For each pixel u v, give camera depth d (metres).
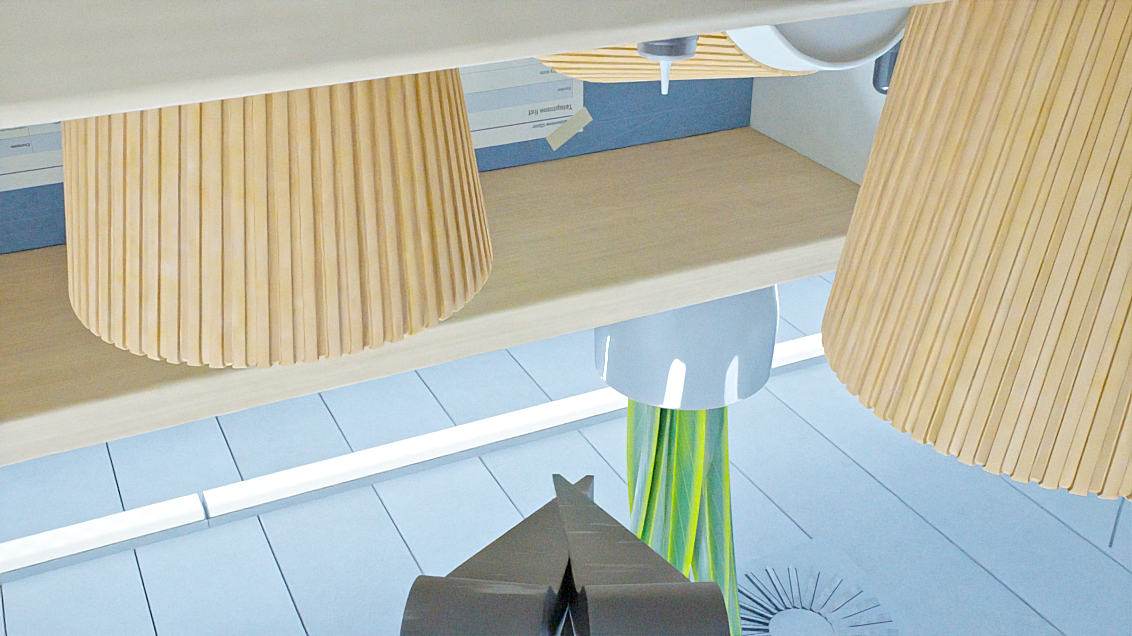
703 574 1.061
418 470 3.171
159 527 2.905
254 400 0.682
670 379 0.920
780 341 3.791
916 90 0.226
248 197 0.245
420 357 0.718
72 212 0.269
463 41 0.071
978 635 2.626
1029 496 3.071
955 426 0.225
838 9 0.082
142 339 0.261
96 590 2.763
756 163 0.946
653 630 0.163
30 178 0.785
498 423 3.275
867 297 0.240
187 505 2.953
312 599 2.734
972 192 0.213
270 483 3.033
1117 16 0.190
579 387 3.548
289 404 3.469
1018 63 0.202
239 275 0.250
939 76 0.217
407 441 3.199
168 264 0.251
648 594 0.167
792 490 3.096
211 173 0.242
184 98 0.065
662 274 0.774
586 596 0.167
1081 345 0.209
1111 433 0.212
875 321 0.238
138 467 3.194
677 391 0.924
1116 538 2.920
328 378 0.697
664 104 0.976
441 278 0.273
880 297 0.236
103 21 0.061
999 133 0.207
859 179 0.903
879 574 2.805
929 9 0.222
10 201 0.786
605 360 0.956
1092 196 0.200
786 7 0.080
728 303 0.898
